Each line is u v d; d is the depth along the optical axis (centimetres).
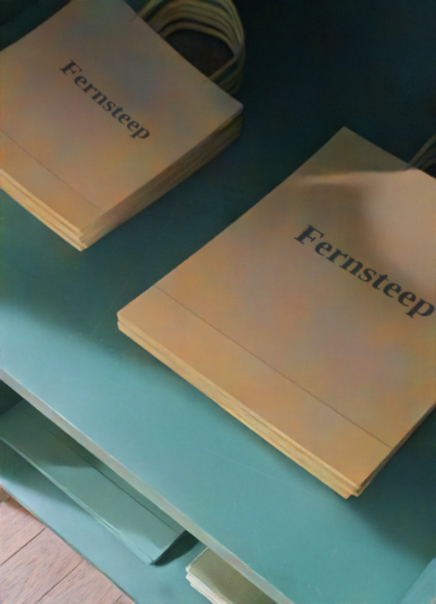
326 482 36.0
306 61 54.7
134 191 44.7
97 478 72.3
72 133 46.7
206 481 35.9
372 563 33.9
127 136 47.0
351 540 34.6
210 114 48.5
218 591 62.9
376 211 44.8
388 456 37.0
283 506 35.4
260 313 39.9
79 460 73.3
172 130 47.6
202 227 46.1
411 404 37.0
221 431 37.7
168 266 44.1
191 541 70.7
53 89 48.3
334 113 52.4
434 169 49.8
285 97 53.0
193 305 40.0
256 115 52.0
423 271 42.2
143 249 44.7
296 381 37.5
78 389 38.6
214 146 49.1
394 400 37.1
